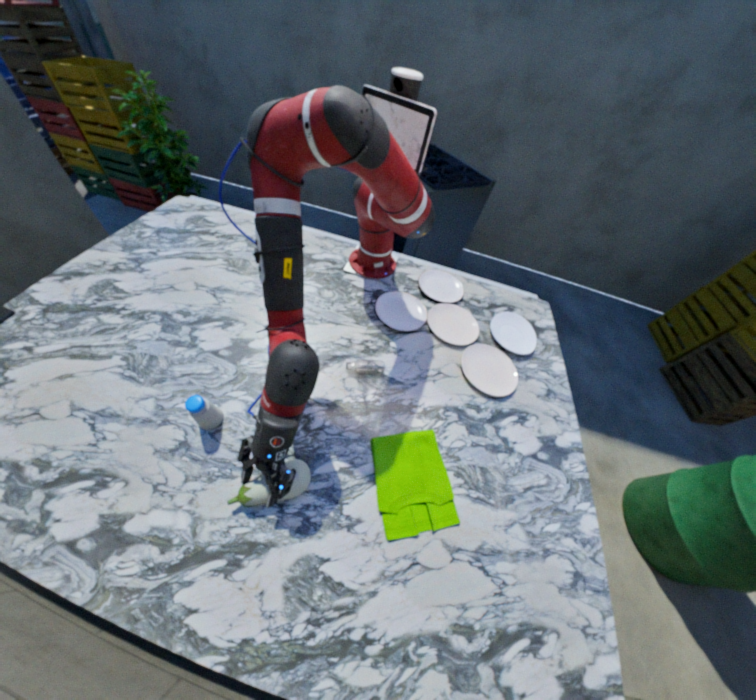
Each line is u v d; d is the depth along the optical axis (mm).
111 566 443
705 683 982
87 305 779
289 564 489
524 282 2709
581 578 531
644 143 1807
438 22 1669
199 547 483
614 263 2543
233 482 560
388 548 527
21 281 1325
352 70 2004
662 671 1005
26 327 702
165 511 509
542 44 1603
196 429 614
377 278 1034
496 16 1569
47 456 528
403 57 1862
